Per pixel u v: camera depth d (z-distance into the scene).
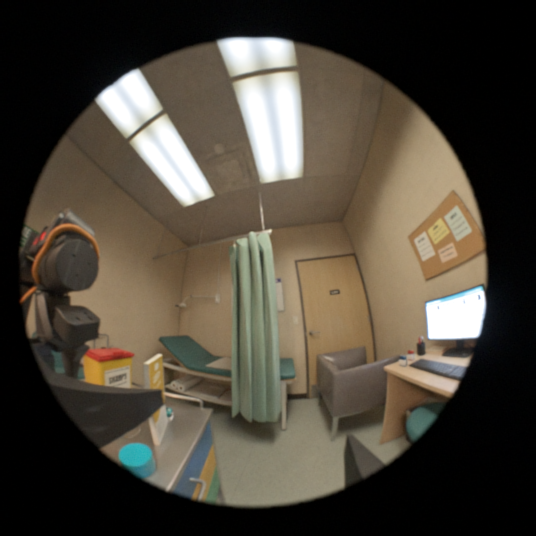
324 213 2.040
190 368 1.264
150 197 1.517
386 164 0.774
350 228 1.930
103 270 1.060
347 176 1.324
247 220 2.228
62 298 0.078
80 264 0.087
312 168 1.310
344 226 2.127
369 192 1.212
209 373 1.206
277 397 0.802
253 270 1.292
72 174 0.518
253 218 2.187
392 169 0.730
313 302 1.835
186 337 1.949
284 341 1.754
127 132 0.640
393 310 1.078
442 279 0.466
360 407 0.611
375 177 1.012
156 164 1.097
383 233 1.159
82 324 0.072
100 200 0.955
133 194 1.384
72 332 0.060
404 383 0.465
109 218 1.118
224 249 2.566
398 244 0.949
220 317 2.107
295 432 0.774
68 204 0.576
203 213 1.995
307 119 0.784
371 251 1.463
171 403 0.300
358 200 1.502
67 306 0.071
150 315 1.674
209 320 2.132
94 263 0.108
